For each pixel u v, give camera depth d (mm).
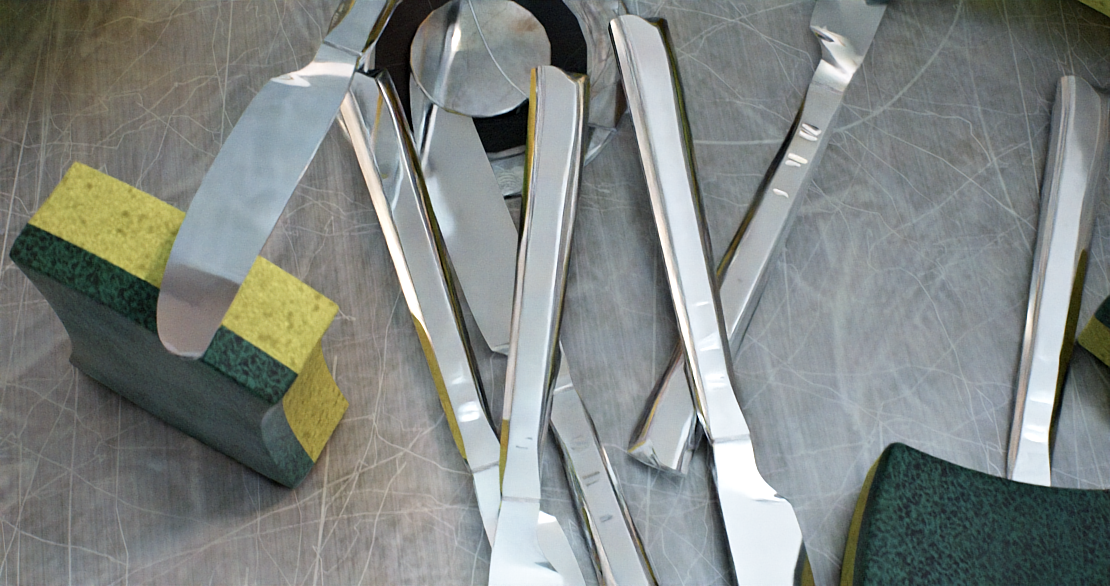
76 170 404
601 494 458
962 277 488
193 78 514
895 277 488
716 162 502
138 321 387
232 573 456
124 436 471
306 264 491
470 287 485
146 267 391
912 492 428
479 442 464
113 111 510
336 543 459
